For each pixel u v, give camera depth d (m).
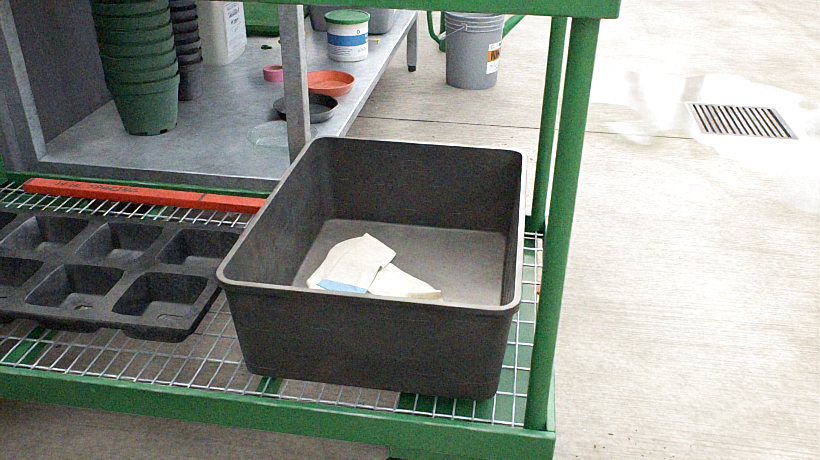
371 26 2.486
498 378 0.923
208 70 2.142
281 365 0.951
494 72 2.750
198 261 1.218
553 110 1.208
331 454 1.187
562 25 1.138
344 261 1.205
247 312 0.908
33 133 1.564
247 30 2.476
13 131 1.634
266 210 1.049
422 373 0.919
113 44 1.590
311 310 0.889
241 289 0.880
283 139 1.701
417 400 0.982
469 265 1.213
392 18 2.562
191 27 1.834
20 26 1.737
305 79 1.424
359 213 1.329
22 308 1.015
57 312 1.008
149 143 1.674
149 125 1.693
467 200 1.285
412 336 0.887
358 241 1.261
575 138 0.690
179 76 1.715
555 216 0.735
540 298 0.791
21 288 1.057
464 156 1.252
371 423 0.894
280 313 0.900
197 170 1.551
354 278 1.165
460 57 2.692
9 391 0.969
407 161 1.272
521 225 1.009
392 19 2.566
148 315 1.088
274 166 1.572
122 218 1.239
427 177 1.279
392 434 0.897
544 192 1.283
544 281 0.776
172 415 0.942
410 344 0.895
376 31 2.493
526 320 1.138
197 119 1.805
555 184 0.721
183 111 1.852
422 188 1.289
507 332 0.876
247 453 1.188
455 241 1.280
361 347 0.910
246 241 0.978
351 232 1.304
